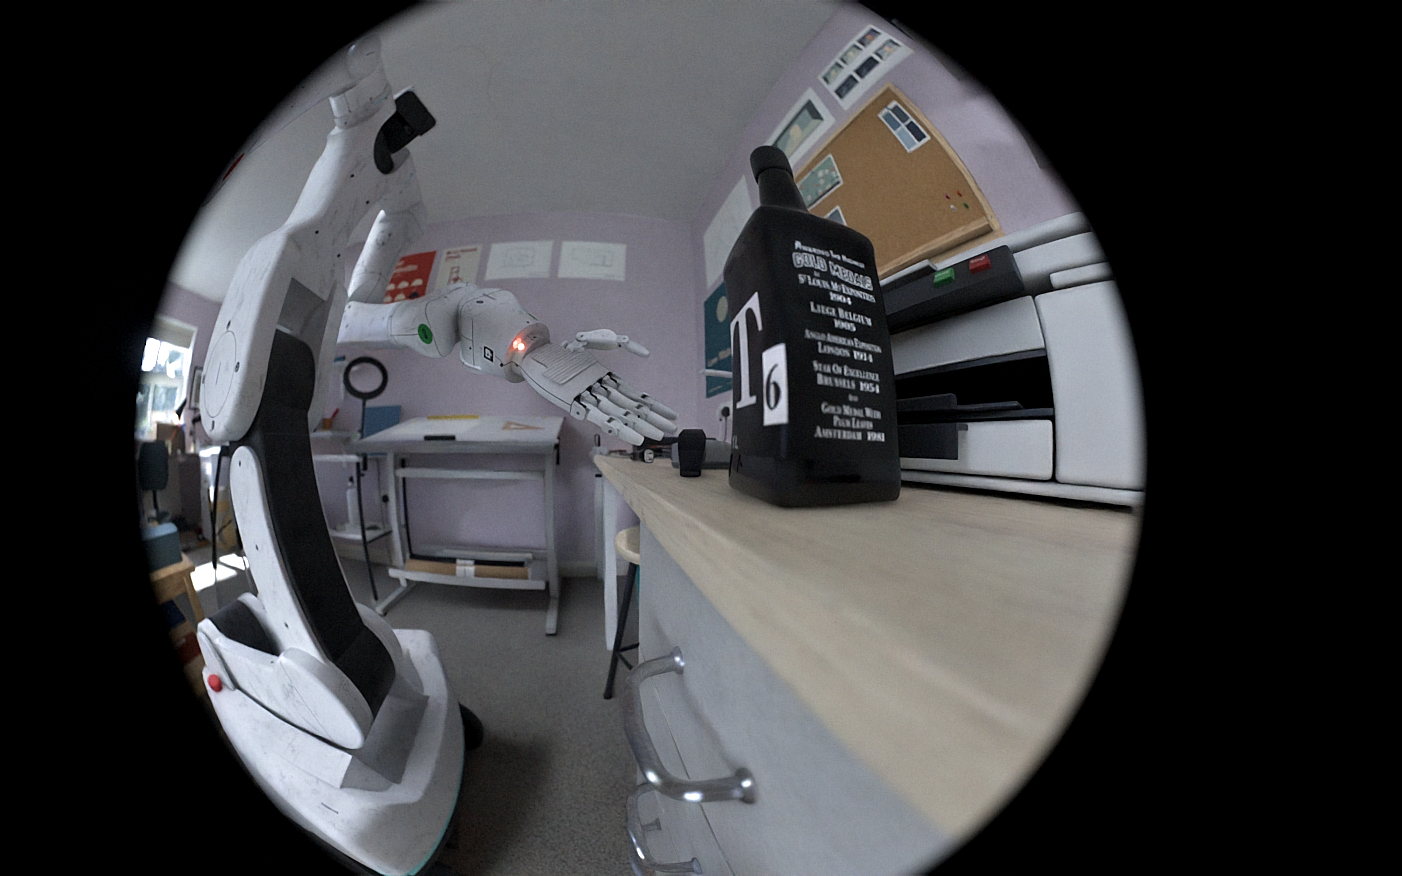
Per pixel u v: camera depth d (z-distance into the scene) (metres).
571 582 1.675
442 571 1.165
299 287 0.193
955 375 0.150
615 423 0.305
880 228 0.476
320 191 0.145
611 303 1.770
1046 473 0.067
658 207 1.674
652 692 0.260
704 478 0.286
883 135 0.310
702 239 1.657
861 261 0.126
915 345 0.173
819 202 0.655
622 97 0.765
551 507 1.372
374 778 0.129
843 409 0.128
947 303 0.122
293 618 0.165
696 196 1.535
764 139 0.815
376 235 0.368
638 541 0.678
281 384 0.193
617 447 1.804
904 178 0.334
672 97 0.760
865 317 0.127
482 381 1.646
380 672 0.258
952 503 0.114
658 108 0.839
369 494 1.509
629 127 0.975
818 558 0.069
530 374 0.315
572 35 0.348
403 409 1.550
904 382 0.201
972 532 0.065
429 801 0.155
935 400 0.147
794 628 0.053
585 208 1.669
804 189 0.698
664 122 0.935
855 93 0.287
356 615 0.278
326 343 0.275
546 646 1.037
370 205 0.256
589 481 1.780
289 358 0.202
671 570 0.213
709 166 1.247
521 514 1.712
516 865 0.163
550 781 0.432
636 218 1.776
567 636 1.124
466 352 0.342
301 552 0.207
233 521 0.409
